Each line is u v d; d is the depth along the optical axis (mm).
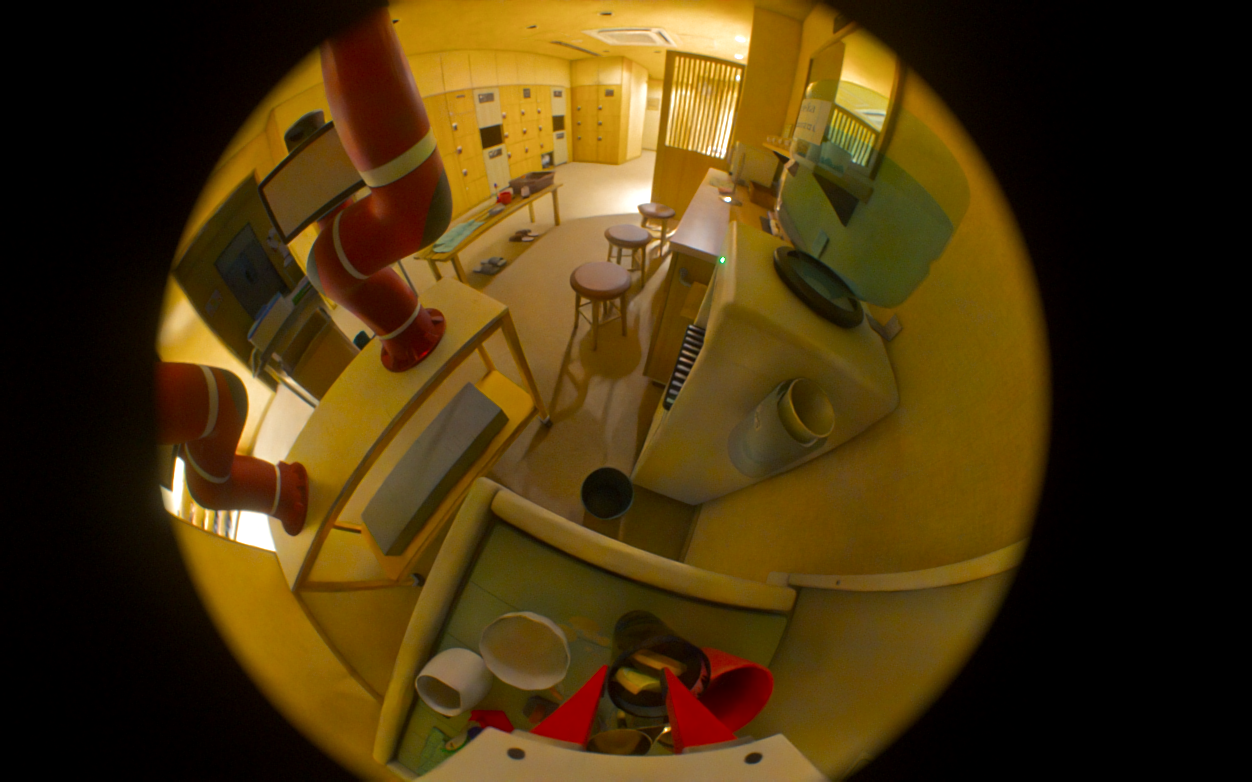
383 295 375
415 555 721
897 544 139
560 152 3549
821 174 296
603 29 780
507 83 1607
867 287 320
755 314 245
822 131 95
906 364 208
